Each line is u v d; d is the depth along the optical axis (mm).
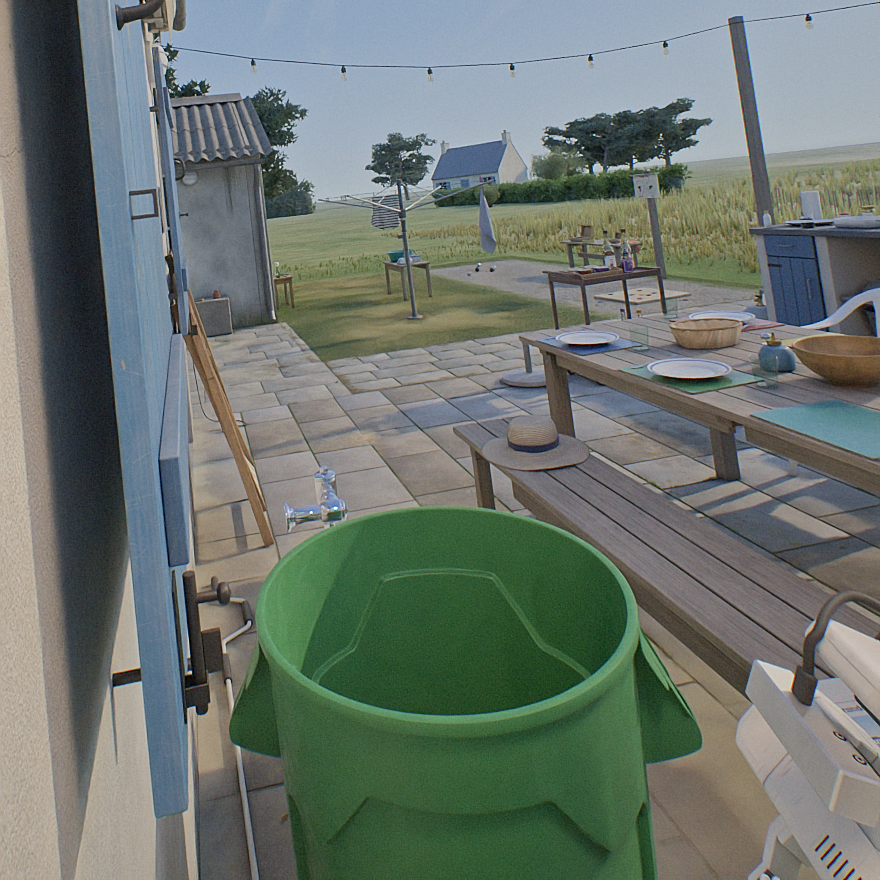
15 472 434
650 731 1066
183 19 4965
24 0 609
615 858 952
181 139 9357
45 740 440
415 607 1450
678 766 1685
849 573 2365
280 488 3608
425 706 1433
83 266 784
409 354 6270
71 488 597
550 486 2267
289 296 11154
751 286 7630
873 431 1706
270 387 5661
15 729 384
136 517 480
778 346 2283
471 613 1430
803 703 435
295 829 1098
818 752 401
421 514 1480
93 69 498
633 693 1012
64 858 456
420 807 899
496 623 1407
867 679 402
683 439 3661
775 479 3101
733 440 3150
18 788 379
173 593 519
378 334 7328
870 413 1821
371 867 949
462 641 1433
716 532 1877
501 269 11634
